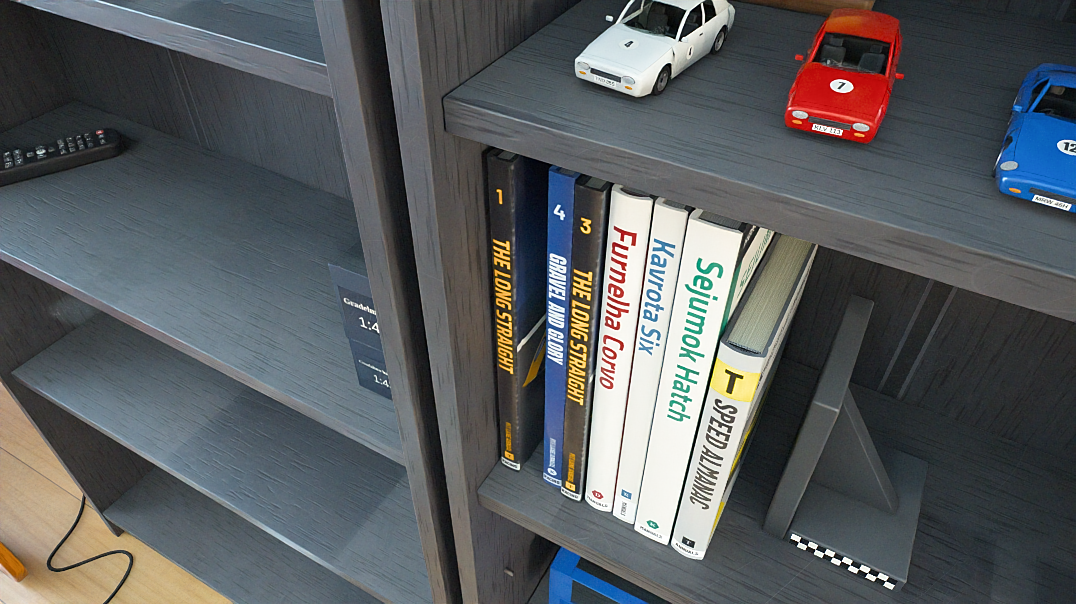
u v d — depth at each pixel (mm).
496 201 396
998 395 568
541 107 326
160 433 971
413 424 507
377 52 342
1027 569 503
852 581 496
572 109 325
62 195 830
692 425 425
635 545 514
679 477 461
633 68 319
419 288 448
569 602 734
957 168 291
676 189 299
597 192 356
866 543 499
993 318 532
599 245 378
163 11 406
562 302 423
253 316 685
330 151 795
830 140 307
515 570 719
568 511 534
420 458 533
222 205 818
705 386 402
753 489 549
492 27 352
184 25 393
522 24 376
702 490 455
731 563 505
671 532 510
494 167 382
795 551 512
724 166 291
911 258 266
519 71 353
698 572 500
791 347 640
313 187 847
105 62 910
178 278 724
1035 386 548
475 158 380
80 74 956
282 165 854
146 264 740
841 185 281
